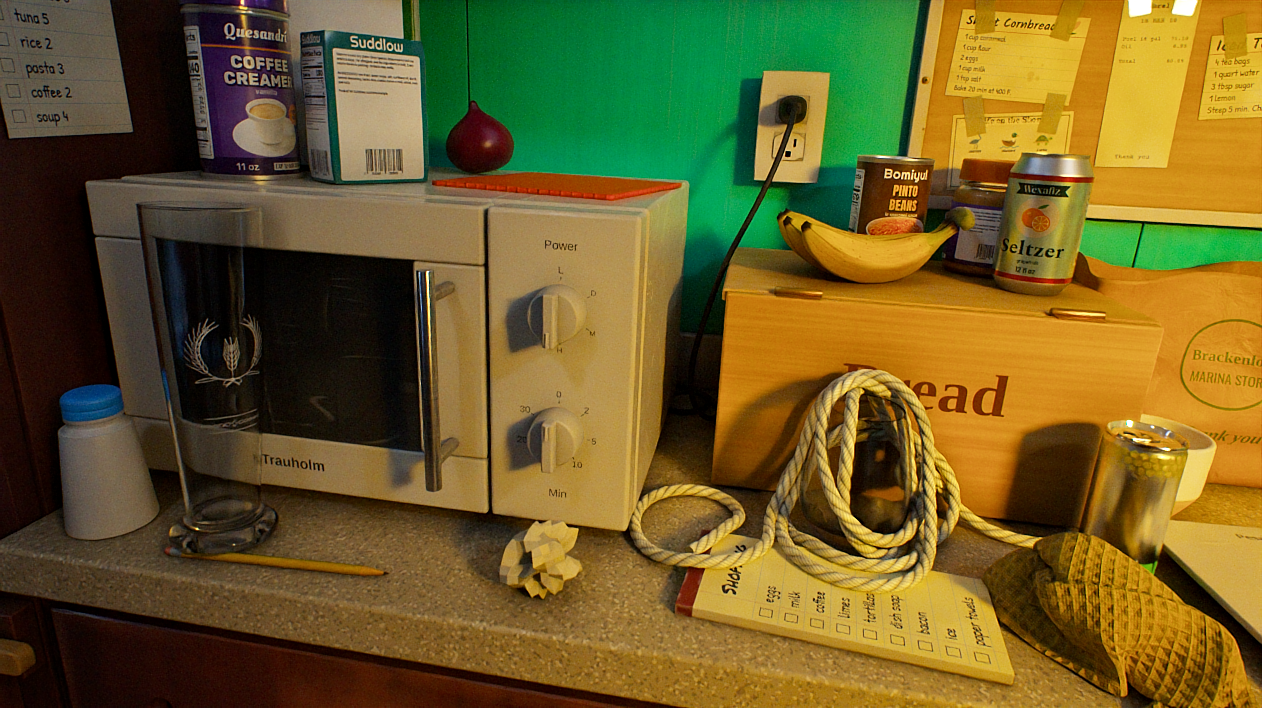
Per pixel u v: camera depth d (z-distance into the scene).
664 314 0.674
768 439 0.643
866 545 0.545
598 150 0.871
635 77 0.840
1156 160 0.760
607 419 0.535
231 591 0.503
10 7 0.516
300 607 0.496
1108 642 0.432
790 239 0.666
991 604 0.501
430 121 0.898
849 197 0.835
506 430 0.553
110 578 0.520
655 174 0.867
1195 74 0.734
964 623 0.480
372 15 0.677
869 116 0.807
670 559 0.532
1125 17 0.730
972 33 0.758
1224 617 0.513
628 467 0.545
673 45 0.823
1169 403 0.702
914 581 0.512
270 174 0.604
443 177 0.705
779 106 0.779
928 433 0.561
